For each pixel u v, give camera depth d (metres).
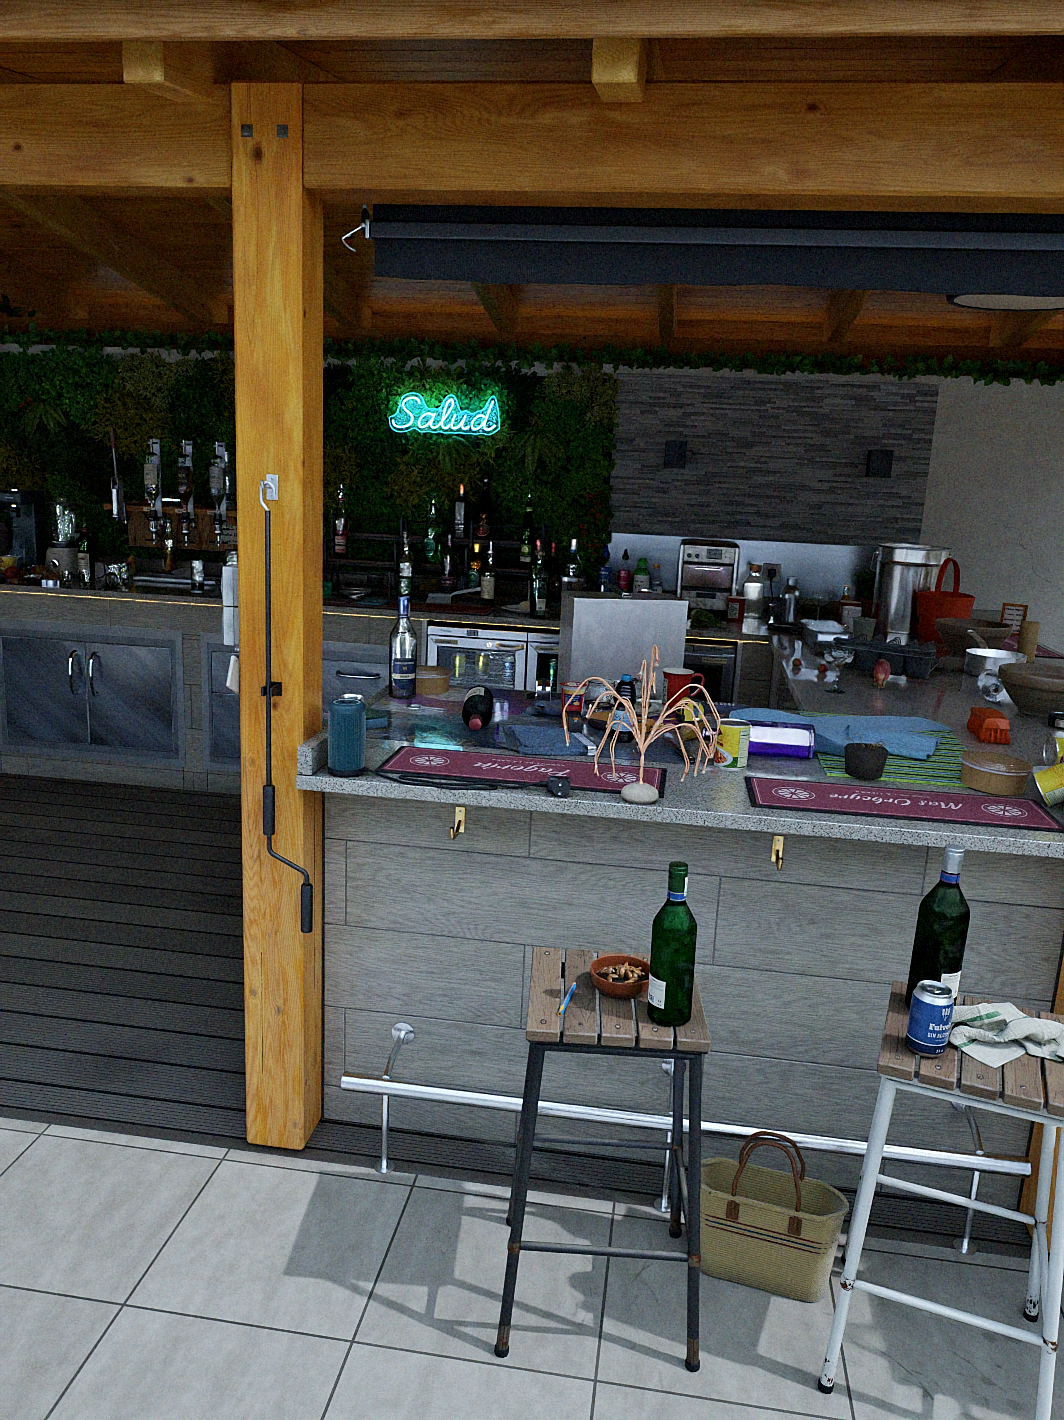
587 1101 2.386
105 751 5.173
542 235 2.157
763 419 5.175
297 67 2.433
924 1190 2.143
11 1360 1.922
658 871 2.392
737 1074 2.471
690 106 1.922
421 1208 2.359
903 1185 2.157
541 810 2.210
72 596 5.023
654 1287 2.163
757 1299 2.144
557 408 5.281
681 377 5.185
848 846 2.316
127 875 4.104
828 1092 2.447
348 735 2.254
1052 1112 1.703
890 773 2.489
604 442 5.274
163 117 2.061
